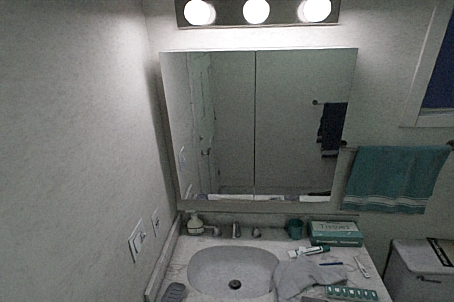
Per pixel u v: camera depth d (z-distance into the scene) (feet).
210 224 4.913
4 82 1.471
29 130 1.637
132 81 3.025
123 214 2.836
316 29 3.289
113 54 2.612
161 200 4.014
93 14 2.282
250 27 3.326
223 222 4.867
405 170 3.824
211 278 4.405
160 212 3.974
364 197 4.140
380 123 3.824
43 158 1.748
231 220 4.830
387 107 3.705
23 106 1.594
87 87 2.207
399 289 4.652
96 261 2.349
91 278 2.278
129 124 2.959
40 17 1.717
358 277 3.841
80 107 2.119
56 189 1.865
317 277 3.736
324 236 4.287
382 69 3.466
